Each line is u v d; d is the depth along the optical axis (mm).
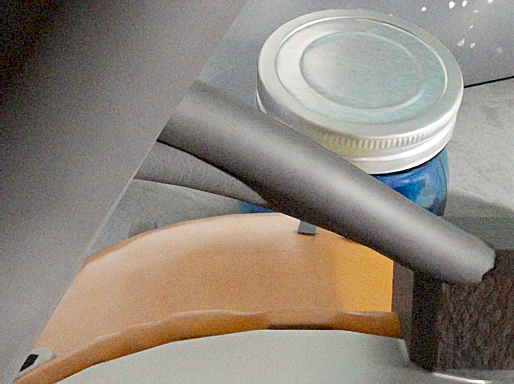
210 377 66
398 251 63
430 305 67
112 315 103
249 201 58
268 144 55
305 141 58
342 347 69
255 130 55
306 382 65
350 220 60
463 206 476
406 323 70
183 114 51
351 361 67
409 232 63
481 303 67
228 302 100
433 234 64
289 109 312
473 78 548
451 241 65
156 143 52
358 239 63
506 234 72
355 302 102
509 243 69
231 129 53
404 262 65
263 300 100
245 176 56
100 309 105
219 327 72
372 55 338
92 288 111
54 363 75
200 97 52
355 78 327
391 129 308
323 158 58
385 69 332
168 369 67
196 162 54
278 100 315
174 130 52
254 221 120
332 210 59
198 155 54
